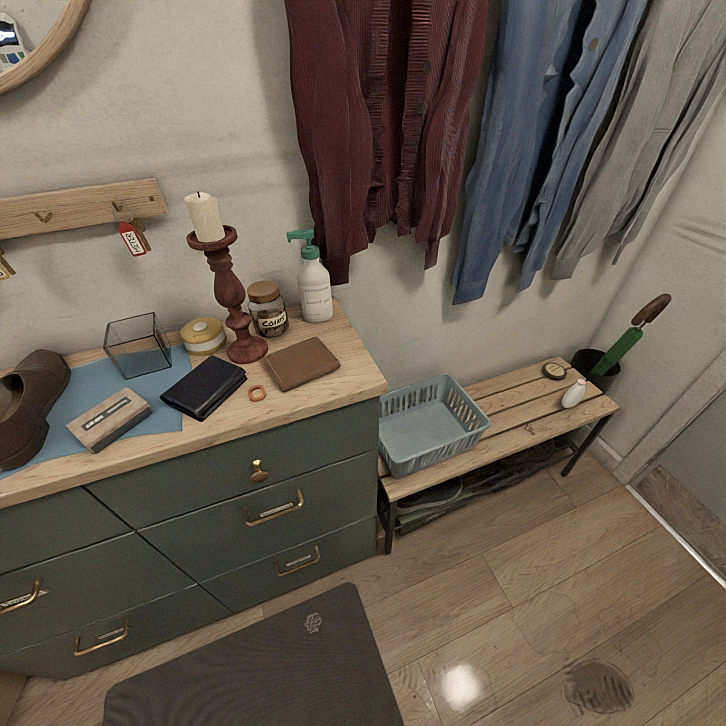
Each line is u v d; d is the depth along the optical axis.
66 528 0.537
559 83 0.642
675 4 0.591
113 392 0.581
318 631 1.058
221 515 0.673
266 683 0.968
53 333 0.629
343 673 0.983
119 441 0.508
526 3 0.510
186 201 0.456
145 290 0.642
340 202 0.613
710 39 0.650
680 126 0.765
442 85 0.540
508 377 1.243
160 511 0.596
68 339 0.645
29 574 0.576
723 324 0.965
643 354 1.205
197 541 0.702
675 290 1.060
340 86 0.489
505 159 0.666
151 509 0.583
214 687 0.962
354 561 1.134
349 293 0.815
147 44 0.442
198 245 0.478
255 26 0.469
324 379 0.597
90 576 0.645
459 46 0.510
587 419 1.098
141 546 0.642
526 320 1.138
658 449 1.220
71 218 0.518
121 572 0.675
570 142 0.692
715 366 0.994
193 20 0.444
